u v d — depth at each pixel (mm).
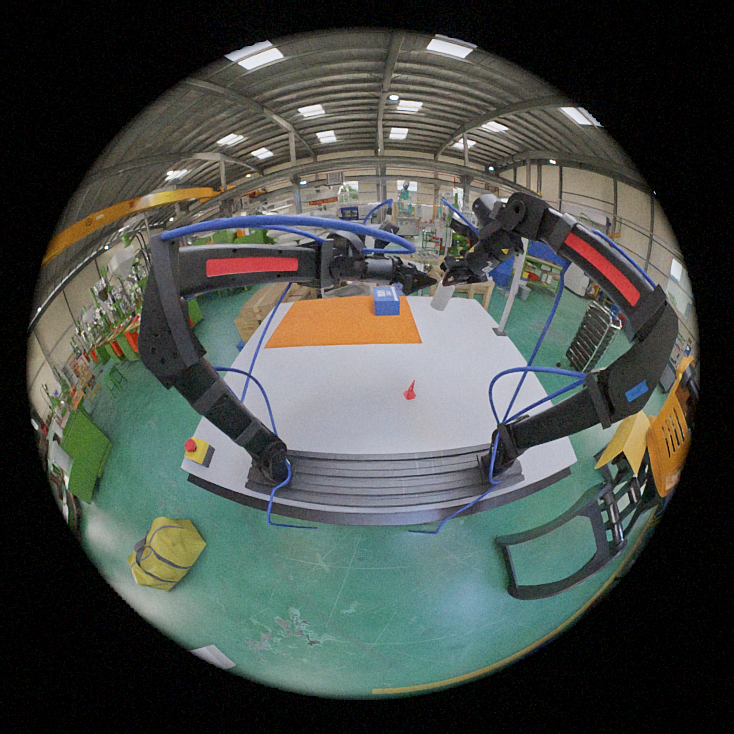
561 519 324
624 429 299
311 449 461
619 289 59
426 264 3568
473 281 354
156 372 105
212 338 2368
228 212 8330
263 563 602
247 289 3866
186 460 398
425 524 798
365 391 596
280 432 498
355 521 329
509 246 212
